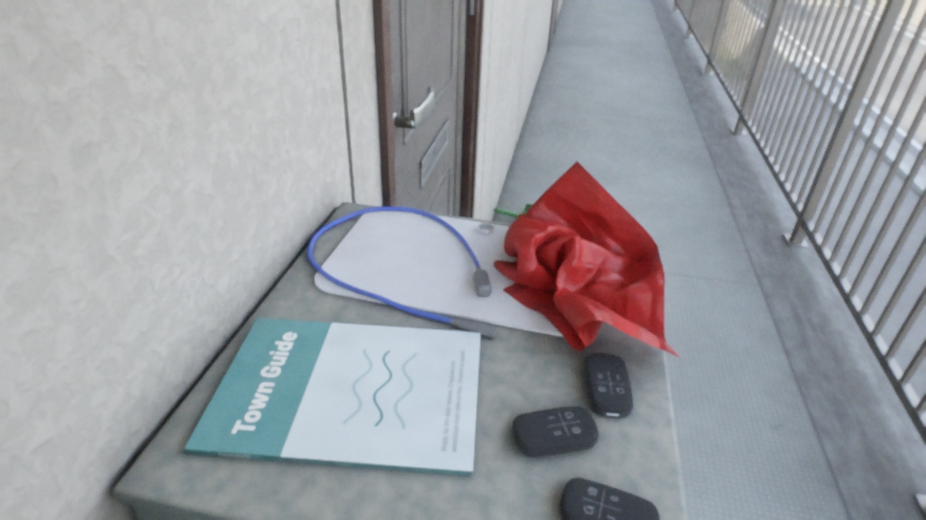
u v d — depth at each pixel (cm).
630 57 507.3
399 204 114.0
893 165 186.1
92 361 37.5
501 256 64.2
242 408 44.9
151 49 38.8
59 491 36.3
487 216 243.1
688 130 363.7
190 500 39.0
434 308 56.2
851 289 201.1
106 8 34.7
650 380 49.5
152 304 42.5
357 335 52.3
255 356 49.7
